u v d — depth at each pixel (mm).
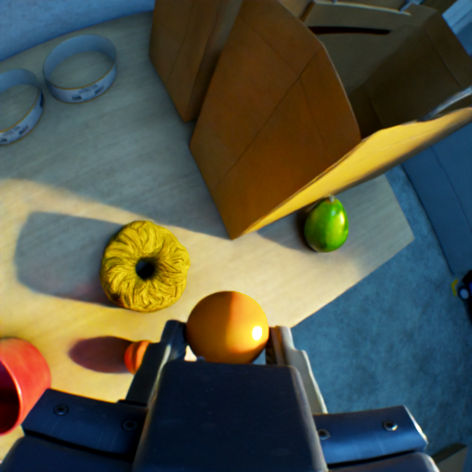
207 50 257
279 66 186
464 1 805
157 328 326
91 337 305
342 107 149
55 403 73
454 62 237
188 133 379
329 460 63
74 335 300
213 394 59
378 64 333
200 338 139
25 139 322
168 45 332
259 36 181
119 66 373
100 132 350
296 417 53
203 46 256
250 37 186
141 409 79
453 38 226
